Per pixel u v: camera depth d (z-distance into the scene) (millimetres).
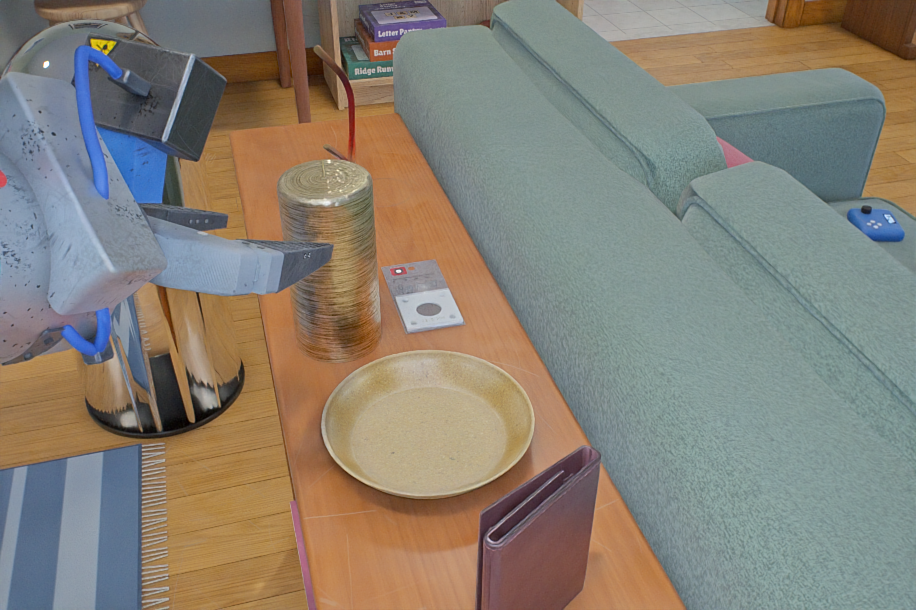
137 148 435
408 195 927
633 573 538
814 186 1547
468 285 791
